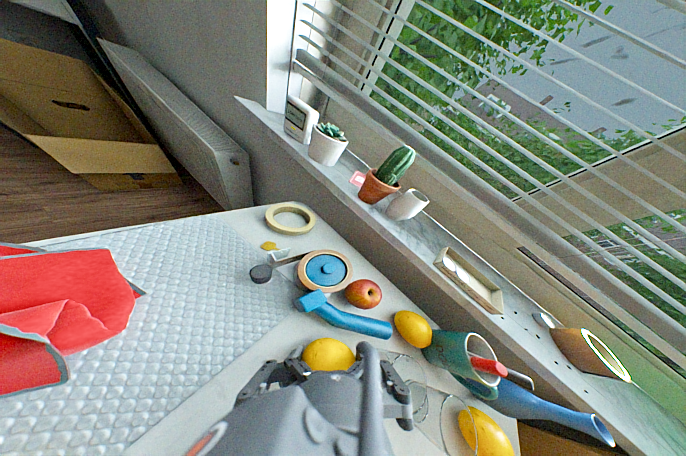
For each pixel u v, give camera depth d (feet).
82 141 1.908
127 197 2.566
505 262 1.268
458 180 0.899
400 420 0.357
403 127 0.926
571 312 1.180
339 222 1.535
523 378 0.664
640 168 0.558
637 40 0.473
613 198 0.775
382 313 0.978
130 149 2.185
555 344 1.017
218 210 3.145
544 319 1.088
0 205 1.904
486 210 0.893
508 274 1.304
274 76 1.125
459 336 0.821
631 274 0.703
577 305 1.175
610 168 0.756
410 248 0.953
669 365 1.081
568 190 0.846
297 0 0.885
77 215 2.158
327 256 0.881
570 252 0.787
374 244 1.395
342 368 0.572
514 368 1.191
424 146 0.918
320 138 0.942
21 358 0.364
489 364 0.640
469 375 0.710
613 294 0.777
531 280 1.225
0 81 1.928
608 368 0.851
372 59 1.099
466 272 1.081
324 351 0.599
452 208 1.250
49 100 2.206
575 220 0.917
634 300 0.742
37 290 0.450
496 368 0.615
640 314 0.749
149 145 2.284
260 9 0.880
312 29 1.016
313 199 1.591
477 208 0.914
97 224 2.193
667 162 0.649
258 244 0.894
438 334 0.913
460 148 0.837
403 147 0.755
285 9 0.888
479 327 1.180
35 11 2.404
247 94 1.331
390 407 0.364
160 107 1.741
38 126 2.258
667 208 0.749
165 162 2.481
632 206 0.777
